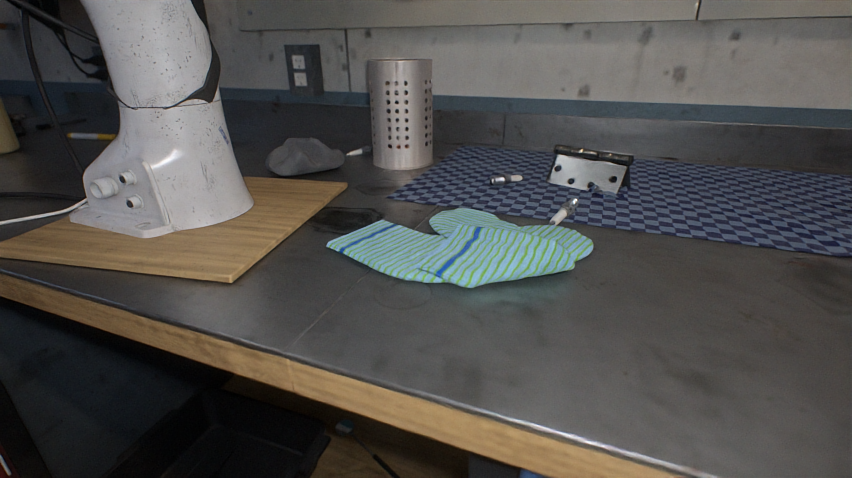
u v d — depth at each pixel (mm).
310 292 407
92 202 554
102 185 509
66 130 1188
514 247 424
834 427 261
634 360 317
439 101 992
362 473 1030
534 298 394
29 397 866
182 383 1210
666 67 808
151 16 442
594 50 841
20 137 1105
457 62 947
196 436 1113
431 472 1030
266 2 1035
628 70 833
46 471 878
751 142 793
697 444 251
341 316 371
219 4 1116
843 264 446
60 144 1022
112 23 438
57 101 1502
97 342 975
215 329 356
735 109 790
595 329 351
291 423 1064
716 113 803
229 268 433
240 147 972
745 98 781
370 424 1161
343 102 1086
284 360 339
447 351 328
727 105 792
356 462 1057
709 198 628
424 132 783
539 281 421
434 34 943
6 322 812
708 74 788
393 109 749
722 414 270
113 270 451
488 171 771
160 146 493
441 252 443
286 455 1071
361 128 1086
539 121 919
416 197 646
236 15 1109
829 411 272
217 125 529
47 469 879
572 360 317
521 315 370
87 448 989
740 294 396
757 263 450
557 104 900
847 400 280
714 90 794
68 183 735
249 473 1028
